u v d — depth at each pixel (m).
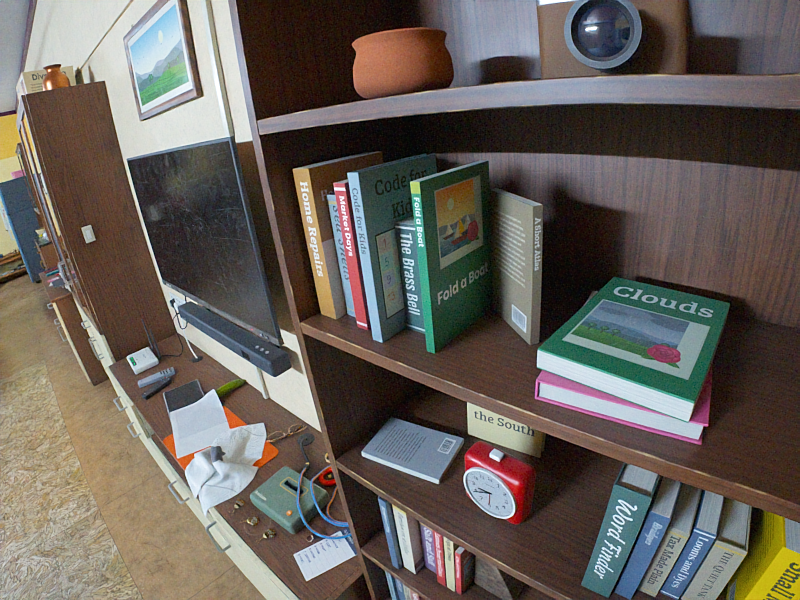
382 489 0.620
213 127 1.140
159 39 1.159
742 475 0.248
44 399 2.711
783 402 0.300
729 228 0.419
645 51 0.282
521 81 0.256
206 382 1.769
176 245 1.434
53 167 1.640
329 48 0.522
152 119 1.444
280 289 1.216
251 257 1.050
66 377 2.993
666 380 0.302
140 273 2.063
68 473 1.994
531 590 0.661
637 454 0.296
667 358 0.327
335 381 0.655
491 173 0.615
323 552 0.979
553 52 0.325
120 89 1.599
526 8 0.479
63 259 2.136
